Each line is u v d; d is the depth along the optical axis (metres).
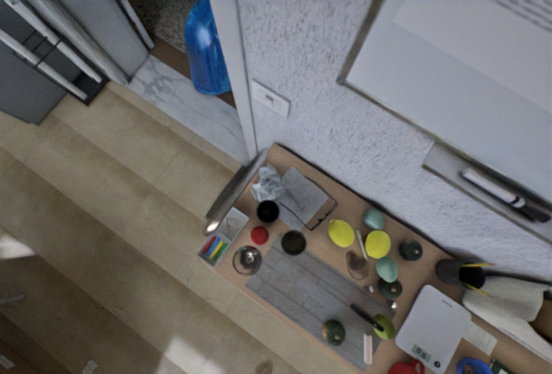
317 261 0.800
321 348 0.756
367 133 0.520
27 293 1.544
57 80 1.616
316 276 0.792
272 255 0.804
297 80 0.507
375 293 0.785
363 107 0.458
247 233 0.820
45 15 1.375
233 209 0.833
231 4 0.418
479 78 0.281
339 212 0.832
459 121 0.346
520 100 0.275
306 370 1.461
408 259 0.768
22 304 1.532
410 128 0.432
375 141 0.528
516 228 0.496
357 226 0.824
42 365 1.470
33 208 1.642
